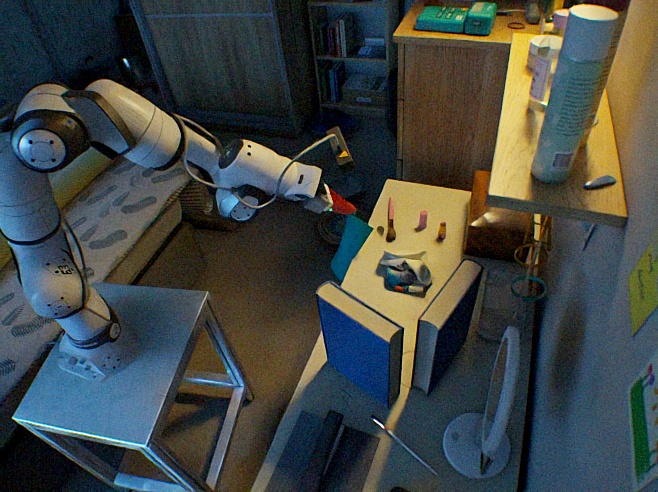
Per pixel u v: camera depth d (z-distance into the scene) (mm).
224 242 2333
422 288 1018
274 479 777
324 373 918
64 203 1551
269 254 2238
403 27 1163
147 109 772
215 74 2885
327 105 3088
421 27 1127
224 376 1631
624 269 492
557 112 497
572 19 430
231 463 1539
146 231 1715
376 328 709
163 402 1036
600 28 417
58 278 830
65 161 699
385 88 2919
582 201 535
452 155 1330
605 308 533
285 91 2765
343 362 867
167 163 841
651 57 507
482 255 1082
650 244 424
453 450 768
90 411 1033
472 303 817
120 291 1297
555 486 565
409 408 846
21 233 789
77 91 725
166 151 807
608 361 482
